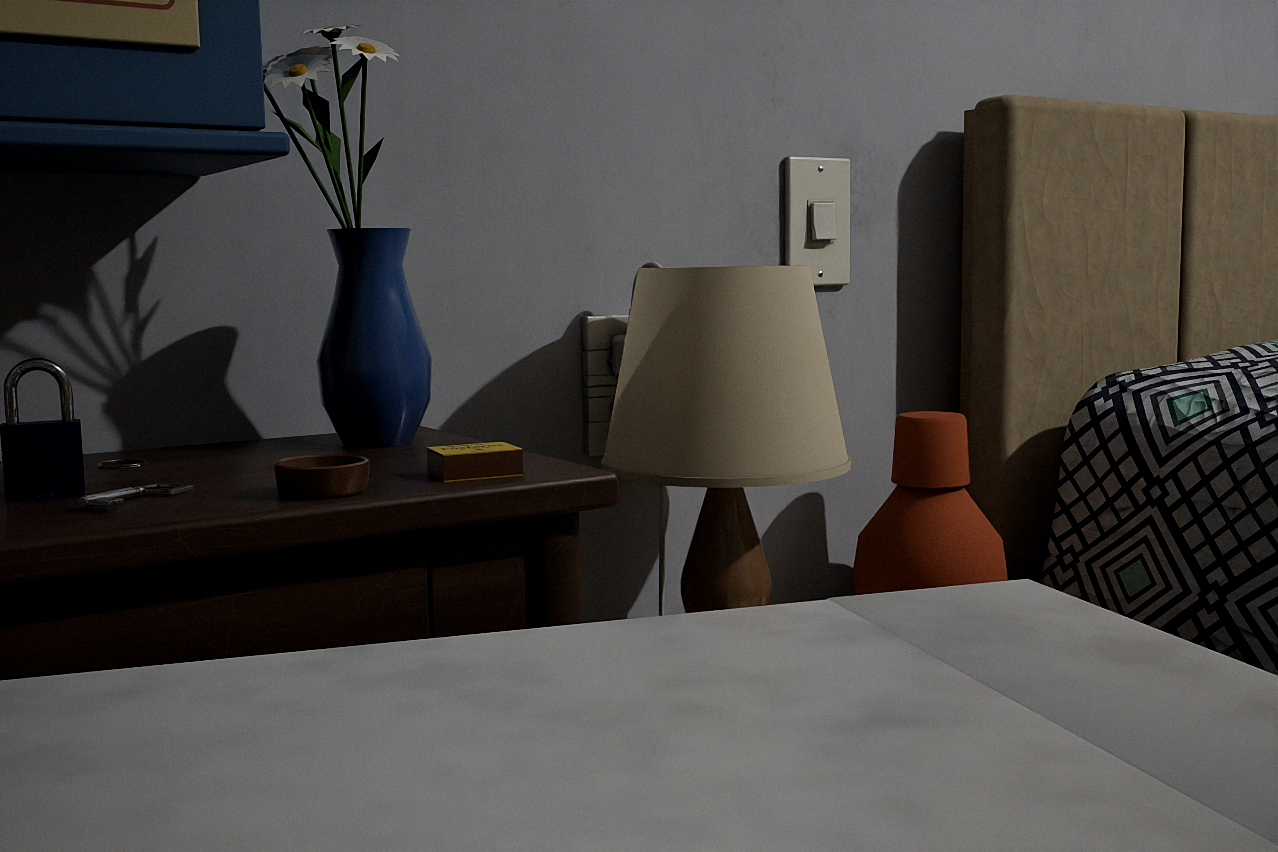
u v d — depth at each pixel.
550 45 1.075
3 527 0.641
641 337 1.008
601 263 1.121
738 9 1.172
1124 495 1.206
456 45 1.031
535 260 1.086
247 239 0.958
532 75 1.069
